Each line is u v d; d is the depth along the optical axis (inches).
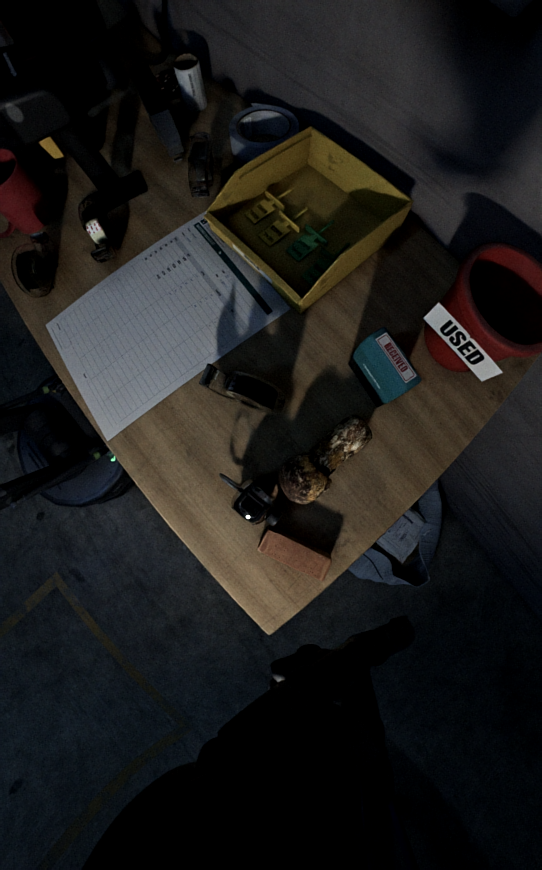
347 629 46.99
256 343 16.17
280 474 13.74
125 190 17.64
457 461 35.30
